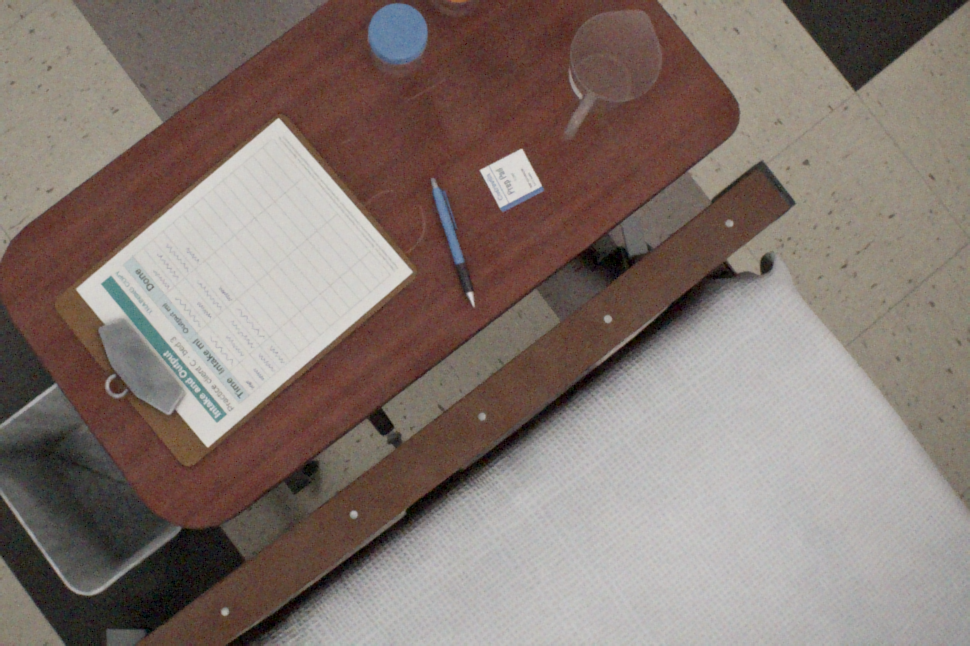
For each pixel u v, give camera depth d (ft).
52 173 7.739
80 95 7.796
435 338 5.107
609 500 5.225
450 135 5.205
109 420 5.079
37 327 5.126
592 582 5.185
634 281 4.937
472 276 5.135
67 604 7.429
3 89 7.805
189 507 5.035
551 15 5.261
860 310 7.595
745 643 5.143
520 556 5.205
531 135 5.202
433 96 5.225
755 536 5.195
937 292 7.603
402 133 5.207
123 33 7.840
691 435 5.254
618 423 5.262
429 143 5.201
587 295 7.622
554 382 4.893
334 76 5.238
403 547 5.239
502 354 7.585
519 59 5.240
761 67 7.780
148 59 7.818
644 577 5.182
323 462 7.518
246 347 5.095
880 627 5.086
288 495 7.497
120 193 5.188
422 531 5.248
